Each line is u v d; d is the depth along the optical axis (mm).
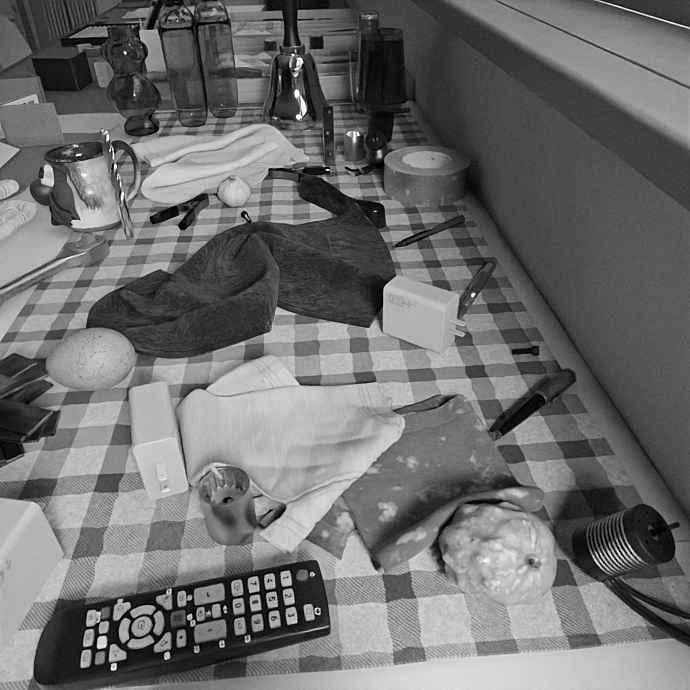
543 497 411
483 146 894
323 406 534
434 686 351
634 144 369
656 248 464
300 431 508
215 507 402
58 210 817
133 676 343
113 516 451
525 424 521
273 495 438
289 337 633
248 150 1059
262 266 683
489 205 883
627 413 524
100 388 552
